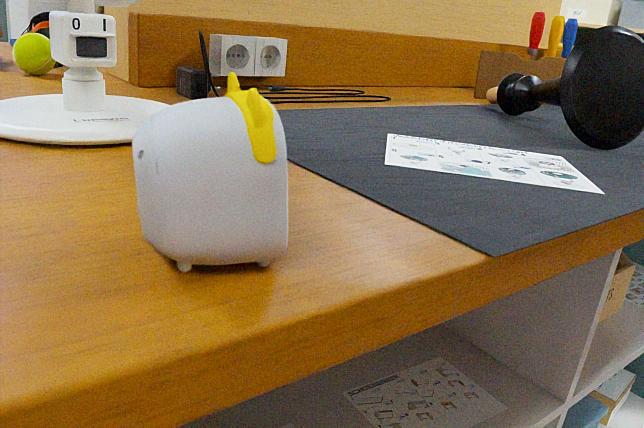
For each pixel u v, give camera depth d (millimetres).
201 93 751
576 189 497
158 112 277
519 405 812
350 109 797
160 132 249
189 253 262
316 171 469
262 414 743
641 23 2521
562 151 666
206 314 241
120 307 239
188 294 256
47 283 251
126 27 821
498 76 1089
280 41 888
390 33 1086
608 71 675
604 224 432
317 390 803
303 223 356
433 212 397
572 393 832
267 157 250
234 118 253
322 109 772
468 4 1262
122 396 202
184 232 255
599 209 448
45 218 322
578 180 530
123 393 202
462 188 465
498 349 917
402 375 857
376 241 340
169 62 830
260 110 247
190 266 275
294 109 750
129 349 211
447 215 394
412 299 298
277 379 253
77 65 506
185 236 256
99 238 304
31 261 270
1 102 549
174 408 220
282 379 255
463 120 809
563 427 1157
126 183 396
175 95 777
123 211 345
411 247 336
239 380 238
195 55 851
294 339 250
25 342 208
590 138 689
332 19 1042
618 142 699
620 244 472
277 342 244
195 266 284
